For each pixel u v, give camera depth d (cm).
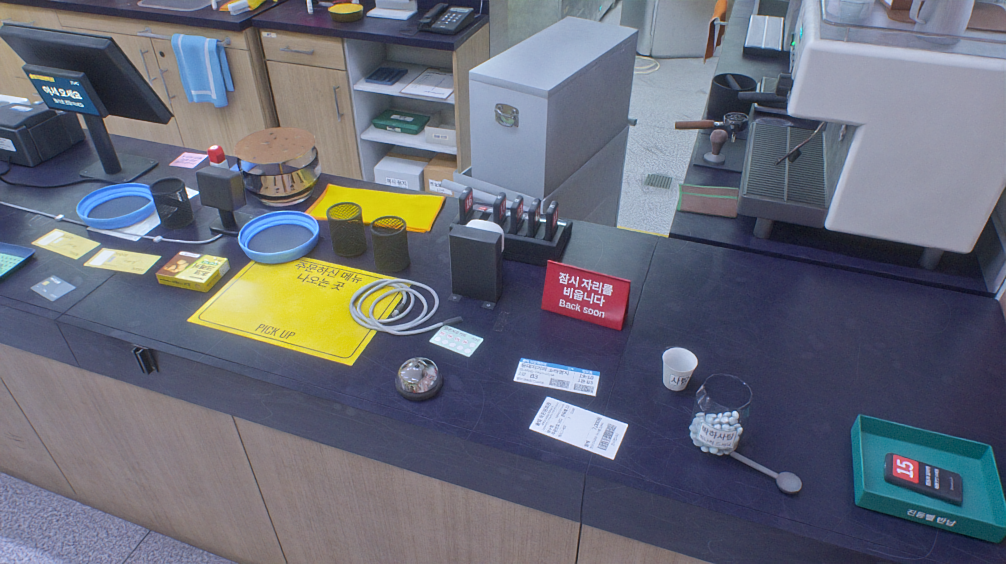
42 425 178.8
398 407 120.4
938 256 149.4
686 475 109.0
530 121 191.4
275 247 157.9
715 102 210.8
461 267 139.8
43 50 165.8
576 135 208.6
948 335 134.6
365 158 326.3
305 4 309.9
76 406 164.5
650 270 151.6
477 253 136.1
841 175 145.1
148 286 147.7
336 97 300.6
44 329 142.9
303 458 141.5
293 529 163.4
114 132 359.4
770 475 107.4
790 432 115.7
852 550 98.8
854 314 139.7
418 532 143.3
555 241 149.8
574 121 204.0
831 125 171.4
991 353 130.5
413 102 335.4
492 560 139.7
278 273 151.0
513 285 147.6
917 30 131.4
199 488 168.0
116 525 202.4
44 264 154.1
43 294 145.5
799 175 161.8
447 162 323.0
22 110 188.5
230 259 155.4
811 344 132.7
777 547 104.0
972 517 102.2
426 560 149.5
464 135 300.5
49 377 160.3
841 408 119.9
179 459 162.2
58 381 159.8
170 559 193.9
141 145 200.3
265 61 306.8
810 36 134.2
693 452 112.5
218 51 300.7
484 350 131.7
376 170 325.5
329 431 128.0
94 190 180.0
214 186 156.3
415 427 117.7
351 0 295.2
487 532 133.9
